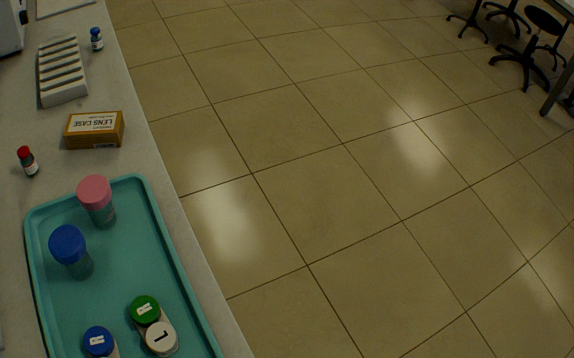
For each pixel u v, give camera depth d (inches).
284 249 58.77
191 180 64.16
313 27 97.78
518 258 62.51
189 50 85.66
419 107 83.33
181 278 16.92
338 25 100.20
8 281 15.85
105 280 16.75
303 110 77.51
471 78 94.69
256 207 62.62
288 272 56.59
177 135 69.68
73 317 15.41
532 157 79.59
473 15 106.46
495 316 55.33
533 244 64.75
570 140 86.86
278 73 83.79
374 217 64.21
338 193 66.26
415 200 67.44
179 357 15.23
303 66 86.48
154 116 71.90
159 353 14.74
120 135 21.53
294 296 54.45
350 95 82.31
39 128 21.84
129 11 94.74
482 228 65.57
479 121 83.97
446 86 90.20
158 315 15.58
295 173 67.69
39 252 16.90
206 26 92.60
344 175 68.77
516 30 117.45
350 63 89.71
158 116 72.01
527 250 63.77
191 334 15.92
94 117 21.23
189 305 16.53
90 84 24.69
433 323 53.93
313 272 57.06
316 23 99.33
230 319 16.74
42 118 22.36
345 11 105.98
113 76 25.39
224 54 85.94
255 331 50.71
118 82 25.06
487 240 64.11
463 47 104.60
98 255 17.42
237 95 77.90
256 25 95.11
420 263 59.93
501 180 73.52
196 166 66.01
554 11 151.95
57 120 22.40
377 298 55.61
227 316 16.80
